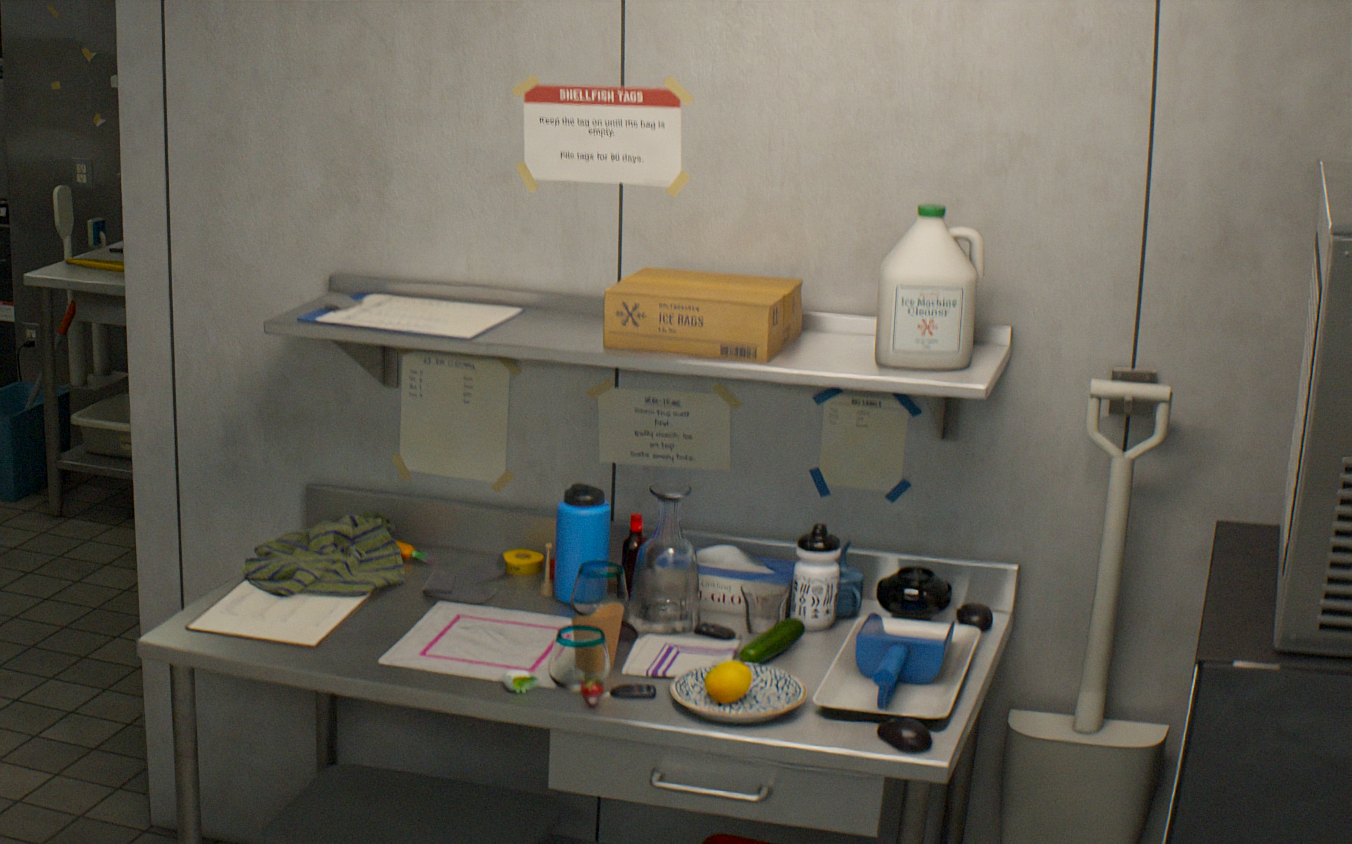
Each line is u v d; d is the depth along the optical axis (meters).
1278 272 2.975
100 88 6.524
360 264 3.657
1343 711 2.341
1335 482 2.402
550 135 3.459
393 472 3.696
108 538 5.919
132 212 3.845
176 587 3.945
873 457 3.300
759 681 2.970
